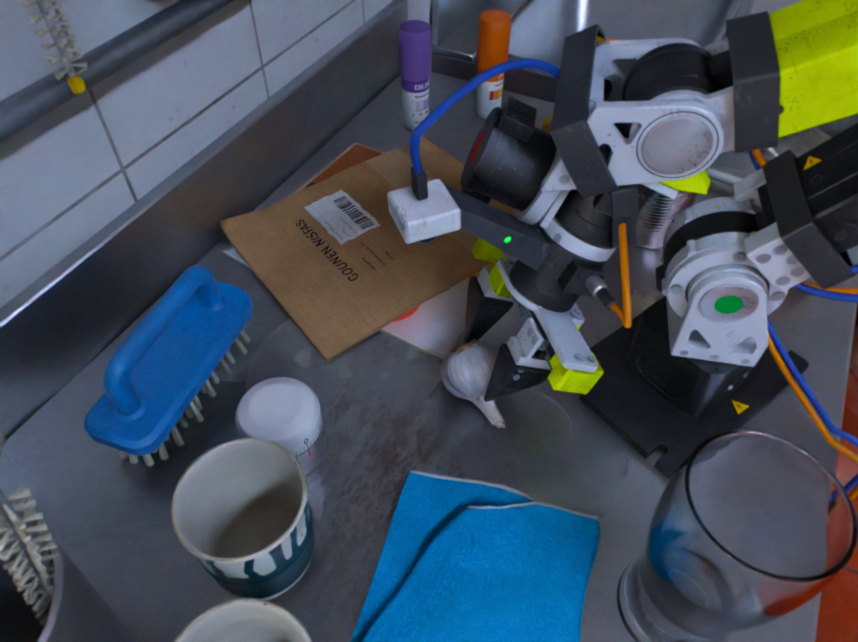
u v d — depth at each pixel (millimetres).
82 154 521
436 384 560
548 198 415
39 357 530
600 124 362
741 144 361
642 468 507
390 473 505
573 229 436
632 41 400
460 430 530
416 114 796
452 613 427
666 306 528
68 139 505
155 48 494
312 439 477
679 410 529
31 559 284
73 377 571
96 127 524
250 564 367
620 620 434
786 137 1494
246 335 584
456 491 490
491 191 429
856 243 397
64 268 526
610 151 406
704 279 440
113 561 461
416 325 598
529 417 538
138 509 487
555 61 1225
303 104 731
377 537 472
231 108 657
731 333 464
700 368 488
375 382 562
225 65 628
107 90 521
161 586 450
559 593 435
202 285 530
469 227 406
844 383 560
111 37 507
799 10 356
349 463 511
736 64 345
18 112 412
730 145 368
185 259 647
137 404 481
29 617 395
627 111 353
